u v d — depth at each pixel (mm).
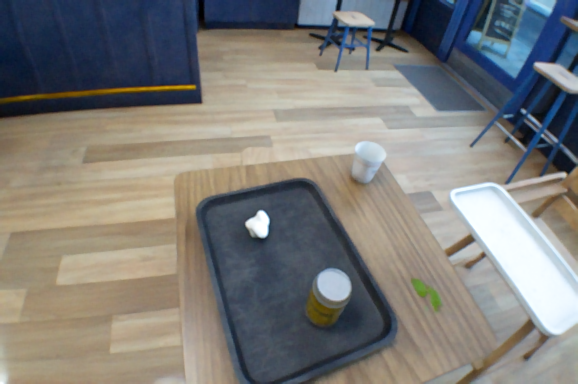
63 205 1564
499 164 2229
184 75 2151
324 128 2288
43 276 1285
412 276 658
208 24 3352
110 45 1875
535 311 608
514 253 730
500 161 2257
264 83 2655
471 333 579
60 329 1145
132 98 2172
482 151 2318
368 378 509
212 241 663
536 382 1170
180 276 604
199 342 523
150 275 1364
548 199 1009
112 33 1832
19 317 1143
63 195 1609
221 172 814
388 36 3519
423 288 639
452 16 3215
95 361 1088
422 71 3206
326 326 549
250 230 664
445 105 2745
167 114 2205
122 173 1768
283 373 501
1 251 1330
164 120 2153
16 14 1574
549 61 2249
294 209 749
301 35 3524
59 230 1458
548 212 1928
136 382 1063
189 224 691
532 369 1212
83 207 1572
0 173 1657
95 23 1762
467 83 3153
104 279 1321
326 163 884
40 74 1881
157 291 1318
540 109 2394
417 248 711
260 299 587
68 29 1740
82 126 2023
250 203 748
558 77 1694
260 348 525
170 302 1292
